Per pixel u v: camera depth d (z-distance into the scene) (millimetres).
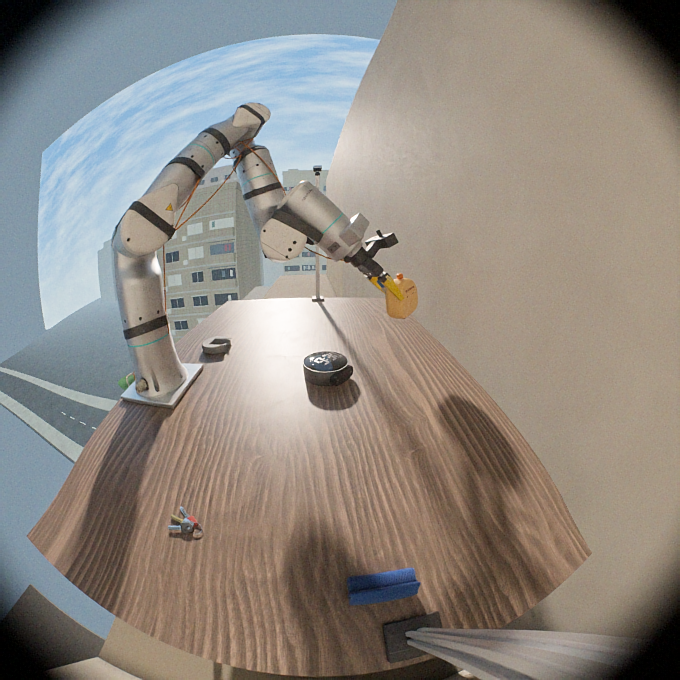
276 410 464
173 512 219
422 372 596
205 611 79
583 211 197
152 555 129
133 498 208
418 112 721
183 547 169
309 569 181
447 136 601
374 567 182
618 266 142
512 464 293
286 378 574
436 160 738
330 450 372
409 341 775
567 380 318
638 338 109
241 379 563
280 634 75
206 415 432
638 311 106
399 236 1290
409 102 754
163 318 447
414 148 890
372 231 1863
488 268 592
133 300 378
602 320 213
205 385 530
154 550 139
